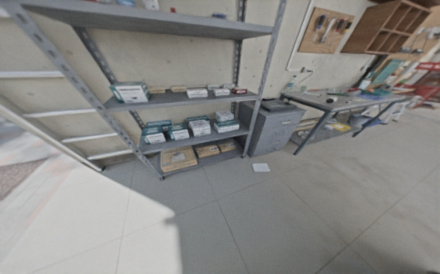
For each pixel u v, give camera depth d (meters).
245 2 0.763
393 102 1.434
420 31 1.331
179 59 0.850
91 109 0.824
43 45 0.383
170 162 1.111
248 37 0.746
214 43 0.857
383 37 1.144
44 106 0.773
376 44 1.192
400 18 1.040
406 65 1.689
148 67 0.820
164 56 0.809
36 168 1.220
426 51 1.686
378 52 1.227
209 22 0.485
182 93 0.834
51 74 0.649
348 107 1.042
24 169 1.208
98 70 0.744
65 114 0.840
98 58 0.698
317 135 1.584
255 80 1.185
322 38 1.061
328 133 1.635
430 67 2.787
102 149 1.125
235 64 0.994
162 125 1.011
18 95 0.700
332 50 1.238
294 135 1.569
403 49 1.439
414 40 1.426
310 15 0.949
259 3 0.791
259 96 0.844
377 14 1.024
